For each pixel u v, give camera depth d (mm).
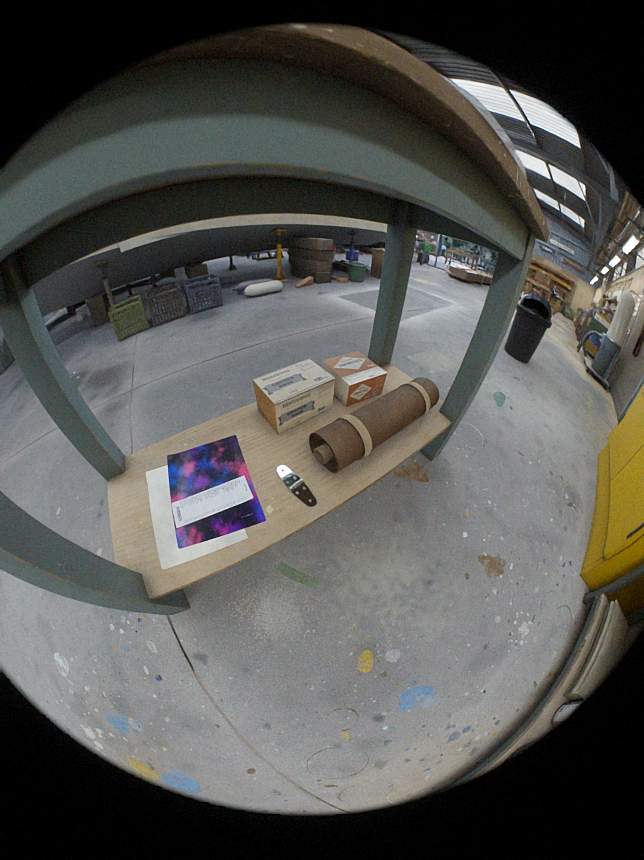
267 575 578
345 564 604
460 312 2375
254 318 1855
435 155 99
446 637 408
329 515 717
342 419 572
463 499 734
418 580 552
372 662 389
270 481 561
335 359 792
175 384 1203
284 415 629
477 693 229
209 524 473
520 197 137
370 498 759
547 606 361
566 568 432
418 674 340
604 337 1356
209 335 1640
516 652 288
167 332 1745
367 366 766
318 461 563
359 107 56
